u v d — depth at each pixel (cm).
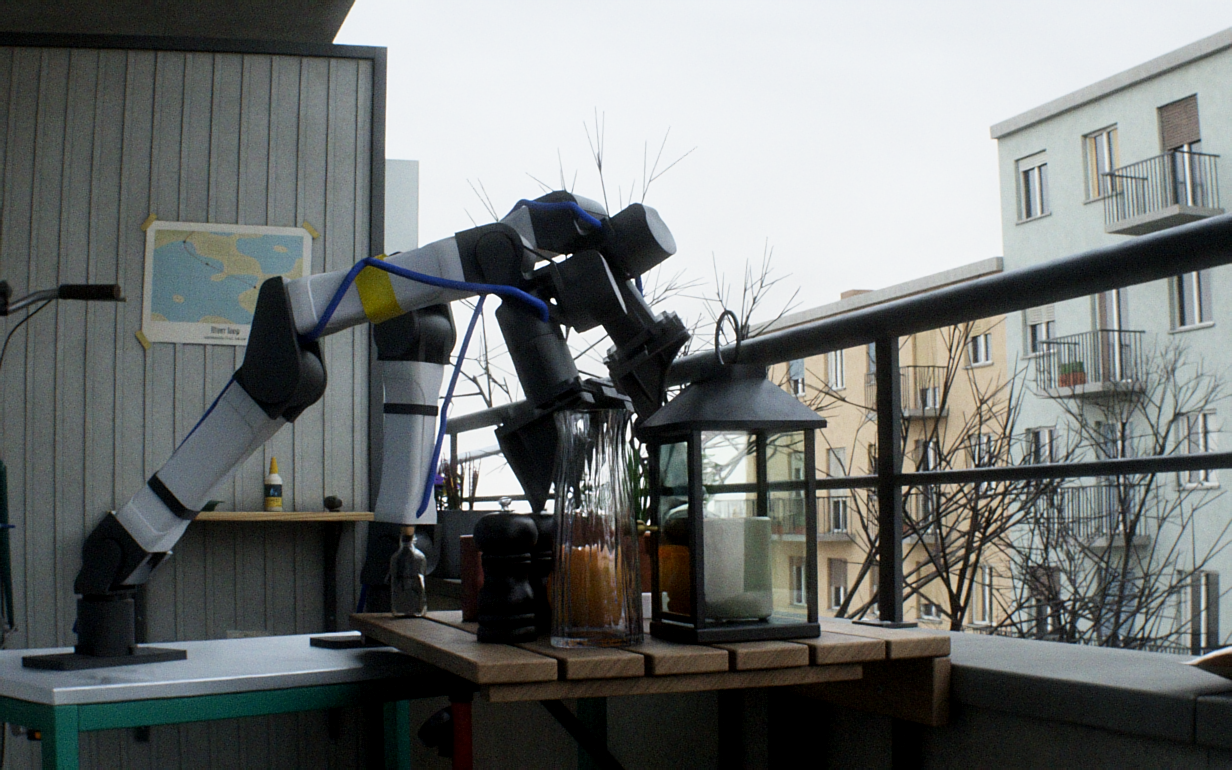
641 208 180.6
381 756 394.1
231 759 383.4
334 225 403.1
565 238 182.6
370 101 408.5
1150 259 136.2
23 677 145.3
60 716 137.2
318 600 393.9
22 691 140.4
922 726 146.1
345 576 396.5
